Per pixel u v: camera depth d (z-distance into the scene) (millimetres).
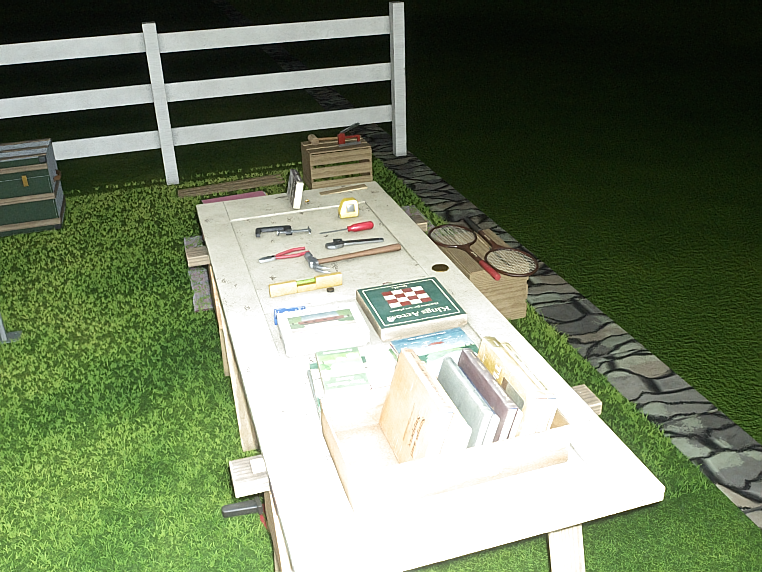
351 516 1515
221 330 3111
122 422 3032
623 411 2984
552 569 1910
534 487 1561
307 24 5500
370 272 2484
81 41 5101
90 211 5154
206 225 2890
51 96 5190
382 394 1746
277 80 5606
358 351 1919
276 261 2601
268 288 2403
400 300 2228
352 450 1691
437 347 2034
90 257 4485
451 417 1505
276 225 2889
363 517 1511
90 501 2628
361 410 1748
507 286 3588
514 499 1532
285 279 2475
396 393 1693
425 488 1544
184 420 3038
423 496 1553
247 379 1948
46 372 3356
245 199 3130
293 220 2929
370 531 1466
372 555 1412
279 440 1724
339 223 2888
